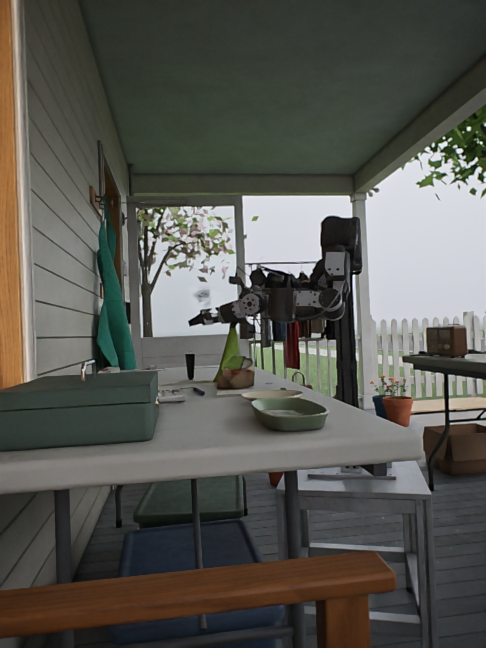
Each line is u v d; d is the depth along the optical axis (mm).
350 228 1326
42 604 486
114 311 2548
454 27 2770
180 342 3891
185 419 956
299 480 1398
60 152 1902
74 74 2254
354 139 4356
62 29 2029
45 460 680
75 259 2111
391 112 3837
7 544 1169
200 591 498
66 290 1912
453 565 1817
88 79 2651
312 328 5139
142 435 765
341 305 1262
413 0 2525
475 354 2557
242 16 2596
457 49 2993
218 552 1342
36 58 1603
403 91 3501
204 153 4544
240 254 3956
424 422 4502
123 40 2763
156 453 698
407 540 1640
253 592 499
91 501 2260
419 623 1249
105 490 2681
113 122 3776
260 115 3794
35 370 1399
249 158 4724
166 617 486
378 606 1570
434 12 2629
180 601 488
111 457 689
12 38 1351
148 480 693
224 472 707
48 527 1528
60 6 2007
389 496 1264
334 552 1695
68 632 806
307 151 4602
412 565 1550
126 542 1425
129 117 3735
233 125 3957
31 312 1393
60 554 809
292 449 721
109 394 759
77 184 2222
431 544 1241
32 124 1526
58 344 1749
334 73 3215
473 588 1654
